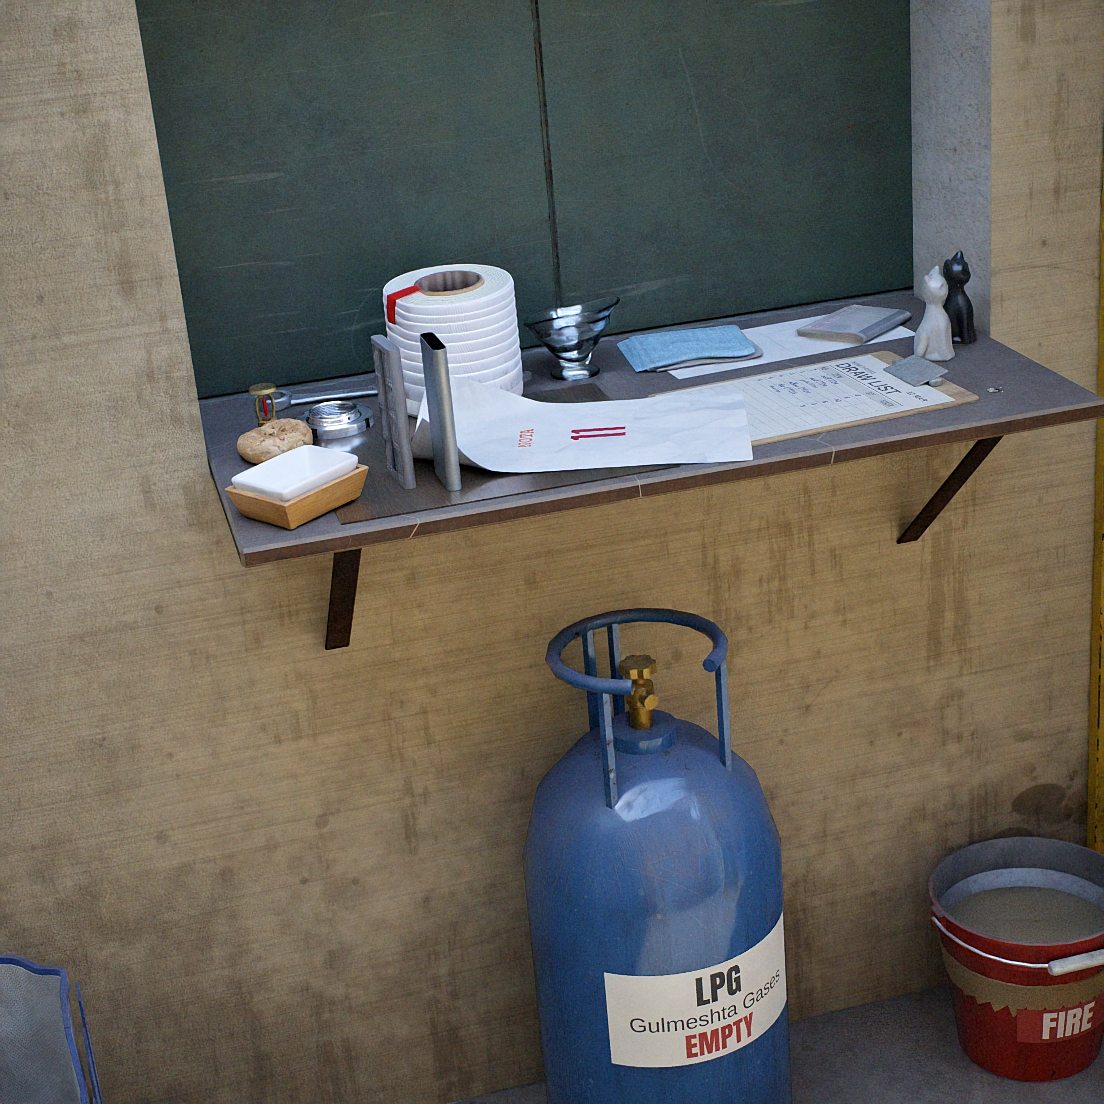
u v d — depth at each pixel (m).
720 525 2.500
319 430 2.326
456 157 2.498
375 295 2.533
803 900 2.740
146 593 2.331
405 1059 2.658
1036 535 2.631
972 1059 2.687
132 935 2.484
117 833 2.429
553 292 2.595
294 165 2.448
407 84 2.450
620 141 2.547
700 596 2.529
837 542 2.554
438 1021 2.651
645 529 2.474
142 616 2.339
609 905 2.283
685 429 2.249
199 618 2.359
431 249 2.531
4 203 2.133
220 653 2.382
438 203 2.513
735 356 2.478
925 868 2.777
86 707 2.361
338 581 2.196
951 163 2.530
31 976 2.394
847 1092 2.653
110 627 2.334
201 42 2.367
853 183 2.653
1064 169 2.453
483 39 2.455
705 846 2.277
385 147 2.470
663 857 2.266
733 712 2.603
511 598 2.459
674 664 2.554
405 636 2.439
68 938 2.462
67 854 2.422
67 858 2.423
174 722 2.398
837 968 2.798
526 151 2.519
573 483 2.121
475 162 2.507
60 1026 2.409
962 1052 2.711
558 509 2.103
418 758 2.503
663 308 2.644
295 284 2.501
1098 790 2.771
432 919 2.592
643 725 2.342
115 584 2.317
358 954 2.581
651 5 2.496
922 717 2.685
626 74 2.518
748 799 2.336
